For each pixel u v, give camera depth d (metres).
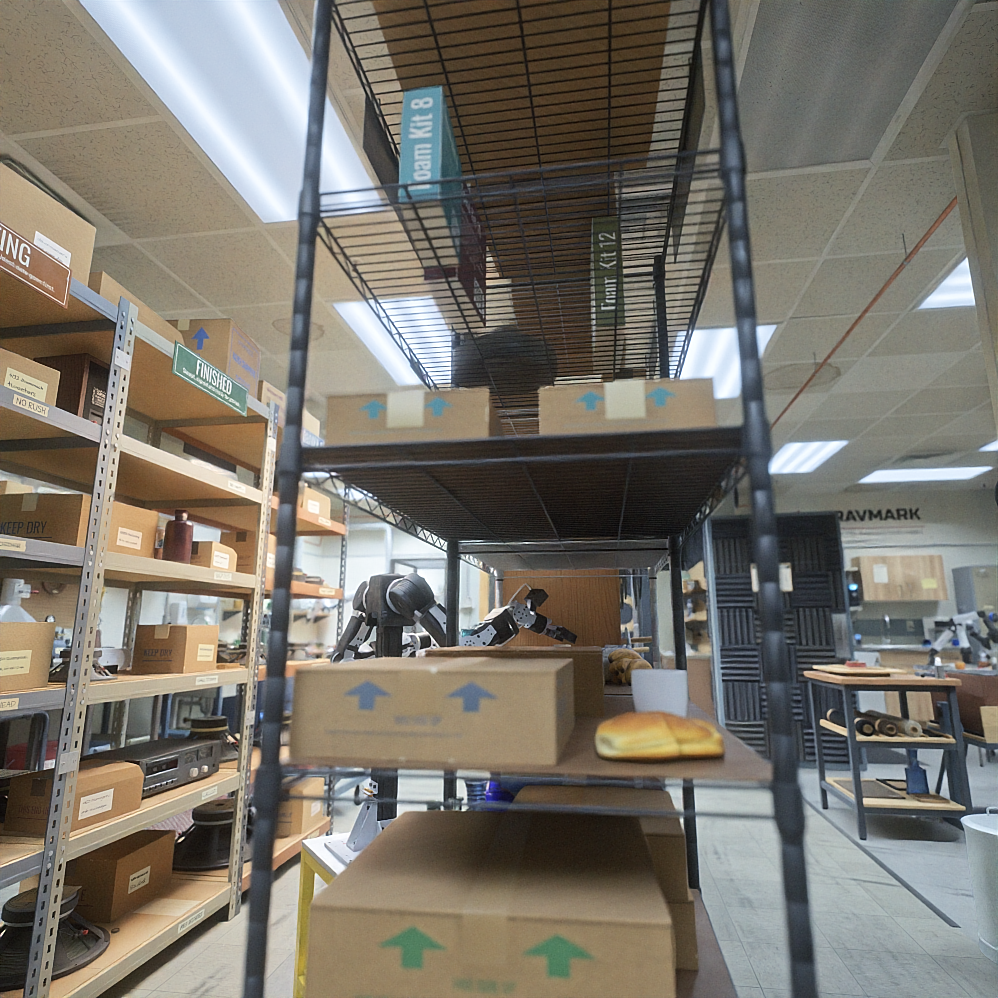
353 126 2.185
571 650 1.171
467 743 0.740
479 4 1.018
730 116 0.798
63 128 2.194
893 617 7.574
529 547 1.763
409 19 1.043
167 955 2.166
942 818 3.673
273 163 2.350
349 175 2.412
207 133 2.209
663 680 0.968
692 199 2.556
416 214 0.919
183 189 2.497
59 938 1.863
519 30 1.062
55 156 2.325
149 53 1.903
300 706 0.784
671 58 1.927
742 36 1.850
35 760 3.575
